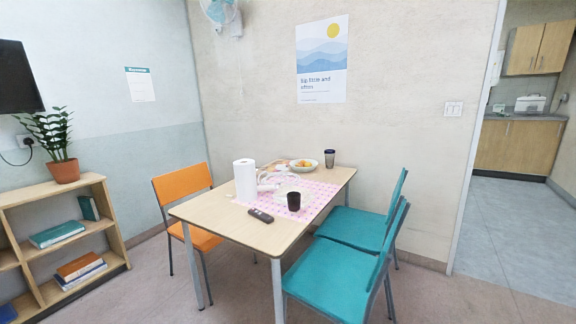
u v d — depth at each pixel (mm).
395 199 1162
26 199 1314
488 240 2000
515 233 2075
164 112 2255
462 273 1664
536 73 3022
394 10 1407
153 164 2222
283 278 1141
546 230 2095
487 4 1189
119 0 1837
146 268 1870
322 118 1853
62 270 1618
